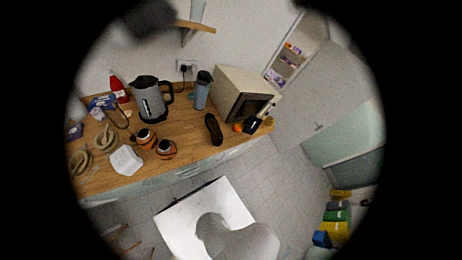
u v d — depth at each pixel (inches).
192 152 18.37
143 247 21.88
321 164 81.15
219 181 20.97
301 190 65.53
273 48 26.60
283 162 74.37
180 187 41.71
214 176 50.61
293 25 18.89
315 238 41.83
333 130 66.44
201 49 19.66
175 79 23.68
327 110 40.20
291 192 61.30
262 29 19.37
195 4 10.49
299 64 58.22
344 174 72.83
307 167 84.00
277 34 21.75
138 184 18.15
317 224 51.92
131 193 23.49
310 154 91.22
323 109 42.07
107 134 12.45
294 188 64.21
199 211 16.26
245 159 63.13
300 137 58.41
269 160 69.98
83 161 8.50
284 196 57.64
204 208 16.88
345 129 56.82
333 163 81.04
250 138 25.71
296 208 55.11
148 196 33.97
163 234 11.74
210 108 26.36
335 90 33.97
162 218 13.21
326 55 31.82
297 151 90.61
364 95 22.59
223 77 19.95
